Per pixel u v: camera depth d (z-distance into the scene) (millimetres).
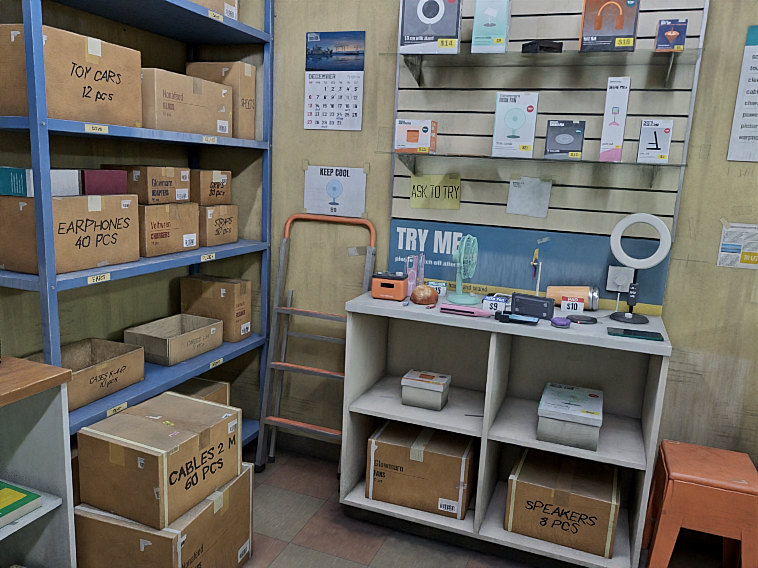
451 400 2296
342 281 2574
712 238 2051
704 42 1966
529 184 2213
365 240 2505
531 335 1883
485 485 2112
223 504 1830
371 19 2342
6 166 1772
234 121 2426
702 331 2110
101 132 1719
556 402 2024
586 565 1966
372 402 2237
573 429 1941
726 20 1934
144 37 2385
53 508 1588
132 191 2082
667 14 1972
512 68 2170
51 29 1595
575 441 1945
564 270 2226
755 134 1954
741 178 1992
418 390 2199
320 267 2600
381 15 2326
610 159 1934
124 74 1851
